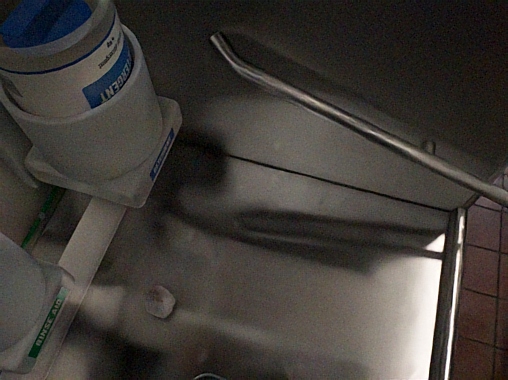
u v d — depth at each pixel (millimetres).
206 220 982
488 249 1902
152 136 599
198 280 919
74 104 480
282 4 644
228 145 1023
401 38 634
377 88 732
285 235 966
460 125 749
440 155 832
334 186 1023
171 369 838
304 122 866
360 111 792
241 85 826
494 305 1787
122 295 904
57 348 849
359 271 928
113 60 480
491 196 813
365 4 604
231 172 1040
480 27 582
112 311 889
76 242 820
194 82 860
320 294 905
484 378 1657
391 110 767
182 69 837
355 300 899
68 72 443
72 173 580
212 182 1028
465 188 898
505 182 2054
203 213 991
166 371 837
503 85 651
